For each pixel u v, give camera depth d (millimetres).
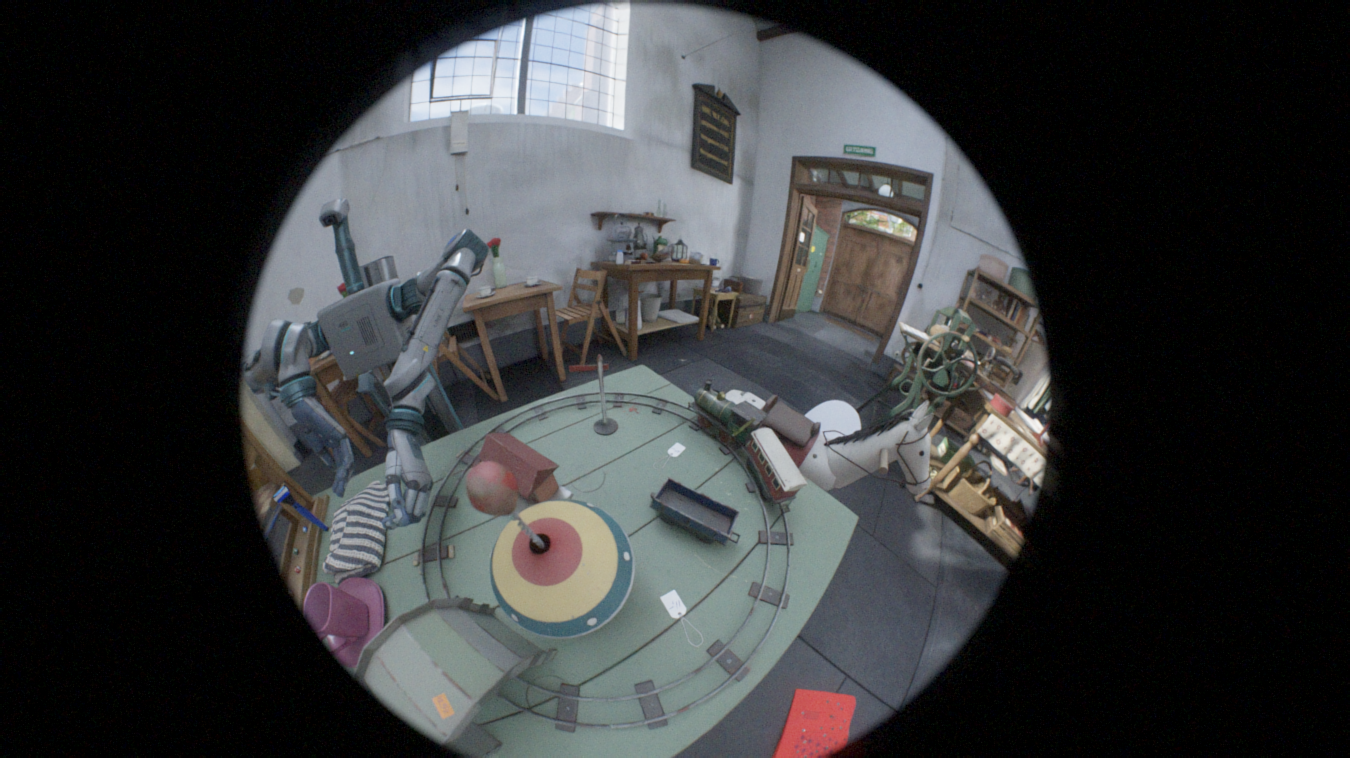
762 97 1475
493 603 210
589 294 2132
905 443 345
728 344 2514
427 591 189
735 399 723
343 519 193
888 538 718
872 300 3776
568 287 1966
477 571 241
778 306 3313
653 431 503
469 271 360
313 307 618
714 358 2198
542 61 610
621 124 1275
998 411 372
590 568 171
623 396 597
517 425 487
